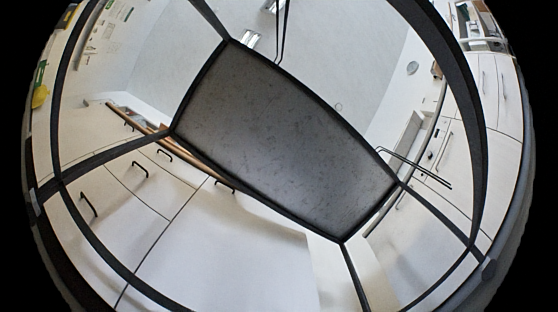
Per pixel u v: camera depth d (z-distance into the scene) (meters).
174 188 0.559
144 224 0.339
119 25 0.989
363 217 0.725
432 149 0.650
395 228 0.699
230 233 0.529
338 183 0.665
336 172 0.650
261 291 0.360
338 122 0.592
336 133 0.604
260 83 0.551
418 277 0.377
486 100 0.241
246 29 1.938
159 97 2.258
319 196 0.681
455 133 0.492
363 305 0.370
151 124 1.803
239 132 0.602
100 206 0.251
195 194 0.607
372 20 1.852
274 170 0.645
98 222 0.211
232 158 0.630
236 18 1.915
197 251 0.385
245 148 0.619
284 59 2.156
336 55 2.119
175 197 0.523
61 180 0.084
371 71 2.170
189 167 0.744
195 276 0.306
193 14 1.818
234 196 0.749
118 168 0.418
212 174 0.793
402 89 1.822
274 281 0.416
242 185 0.640
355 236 1.621
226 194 0.729
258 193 0.669
